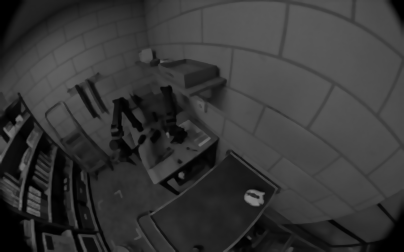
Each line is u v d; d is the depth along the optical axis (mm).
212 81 545
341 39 111
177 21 608
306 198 421
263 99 465
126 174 1386
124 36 932
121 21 785
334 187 250
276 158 542
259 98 480
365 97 104
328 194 281
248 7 282
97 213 759
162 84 1453
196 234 393
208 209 512
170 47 847
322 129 285
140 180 1348
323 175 310
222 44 479
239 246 562
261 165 670
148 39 1145
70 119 813
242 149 760
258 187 593
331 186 267
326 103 245
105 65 954
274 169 584
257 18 290
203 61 643
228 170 705
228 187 614
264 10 251
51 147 578
